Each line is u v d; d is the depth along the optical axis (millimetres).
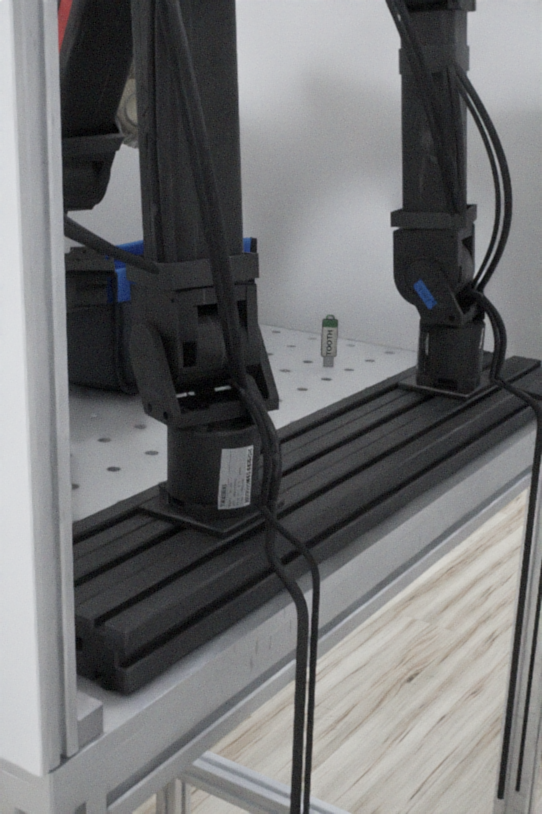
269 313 1418
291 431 884
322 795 1908
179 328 661
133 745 570
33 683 497
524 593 1013
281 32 1311
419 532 844
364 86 1267
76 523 695
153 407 681
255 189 1385
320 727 2105
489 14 1167
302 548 655
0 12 412
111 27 734
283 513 731
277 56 1322
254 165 1377
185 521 691
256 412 677
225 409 684
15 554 483
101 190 842
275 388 706
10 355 454
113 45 747
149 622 582
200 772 1622
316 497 767
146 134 665
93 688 586
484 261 965
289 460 818
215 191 574
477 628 2499
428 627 2497
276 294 1405
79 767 532
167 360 677
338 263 1343
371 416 928
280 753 2022
